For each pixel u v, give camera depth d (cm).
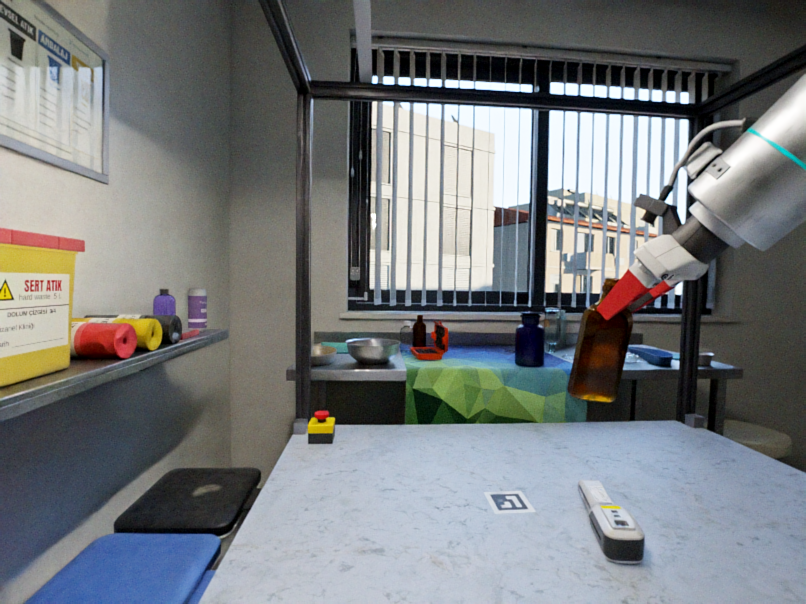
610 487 89.3
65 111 89.5
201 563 88.1
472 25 199.6
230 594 56.4
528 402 143.7
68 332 67.9
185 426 152.7
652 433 122.9
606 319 48.5
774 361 220.8
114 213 109.3
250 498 119.7
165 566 86.2
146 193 124.6
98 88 100.2
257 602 55.2
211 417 177.3
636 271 43.8
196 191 159.7
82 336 75.5
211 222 175.0
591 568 63.0
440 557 65.6
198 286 163.2
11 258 55.6
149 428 127.8
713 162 39.8
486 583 59.8
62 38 87.5
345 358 159.8
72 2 90.5
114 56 106.8
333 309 202.0
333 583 59.3
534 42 203.8
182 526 102.3
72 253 67.6
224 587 57.7
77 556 88.3
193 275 158.5
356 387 204.8
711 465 100.3
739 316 217.8
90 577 81.6
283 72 194.4
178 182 144.9
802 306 220.4
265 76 193.9
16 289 56.7
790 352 221.3
